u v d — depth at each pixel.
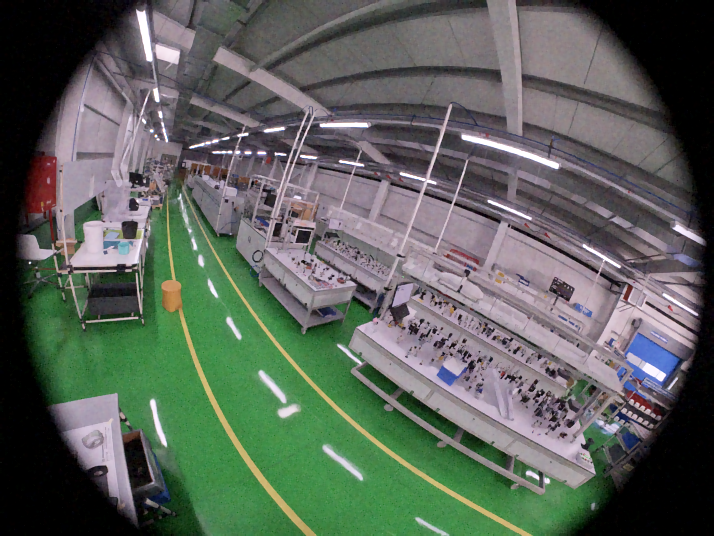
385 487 1.411
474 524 0.958
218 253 5.137
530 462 1.239
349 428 2.094
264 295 4.241
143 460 0.585
